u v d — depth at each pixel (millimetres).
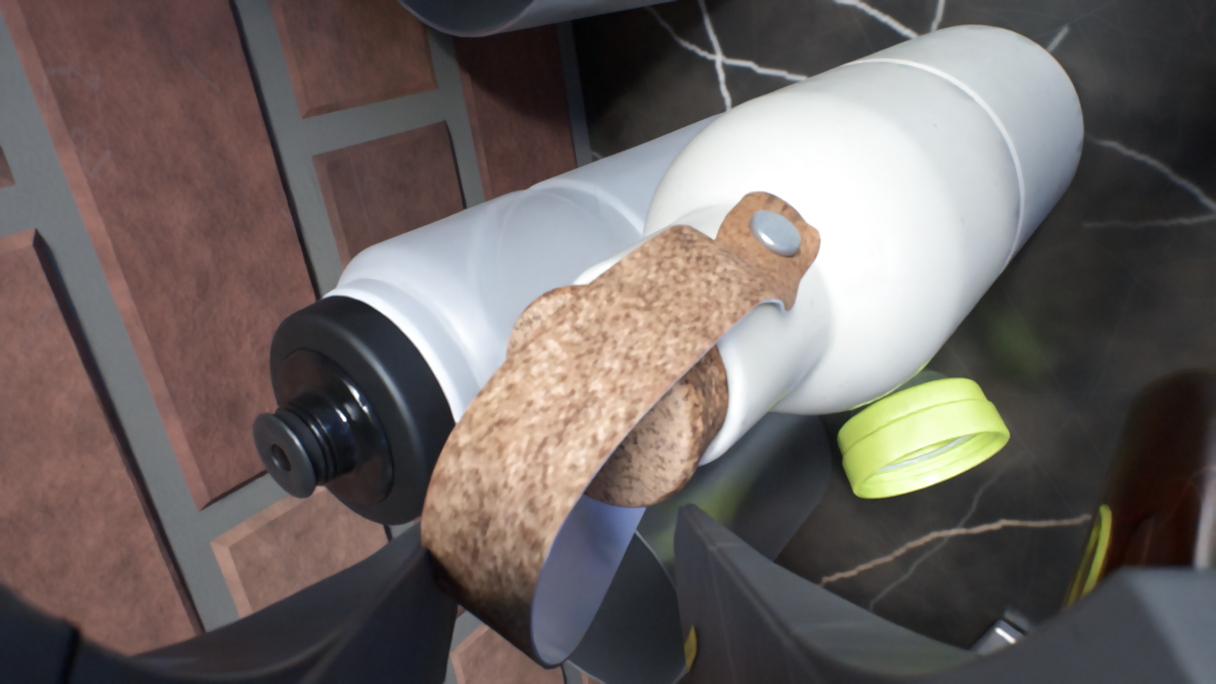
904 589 398
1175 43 255
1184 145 264
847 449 323
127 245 243
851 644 76
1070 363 311
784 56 332
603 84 390
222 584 283
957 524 367
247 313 275
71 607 244
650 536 298
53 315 229
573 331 115
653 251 128
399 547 110
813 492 380
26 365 226
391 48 309
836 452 391
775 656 83
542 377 111
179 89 249
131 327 248
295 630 78
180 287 256
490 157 354
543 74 373
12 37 217
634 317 118
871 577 407
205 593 279
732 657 101
